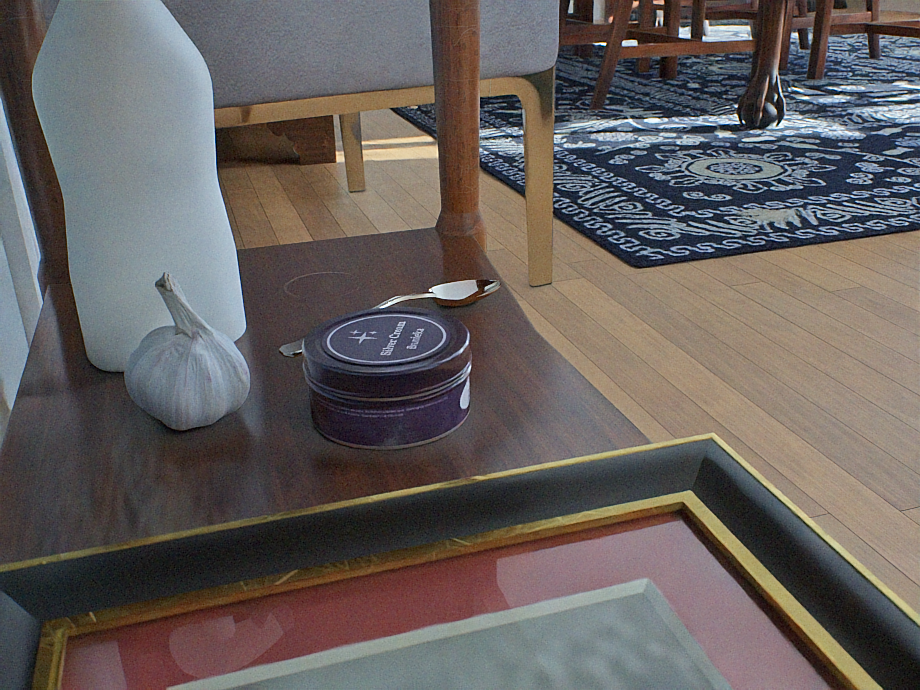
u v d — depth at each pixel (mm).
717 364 1040
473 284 579
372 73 1035
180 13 908
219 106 965
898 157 1941
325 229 1575
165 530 352
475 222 699
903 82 2889
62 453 409
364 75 1031
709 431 900
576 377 466
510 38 1109
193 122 461
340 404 398
